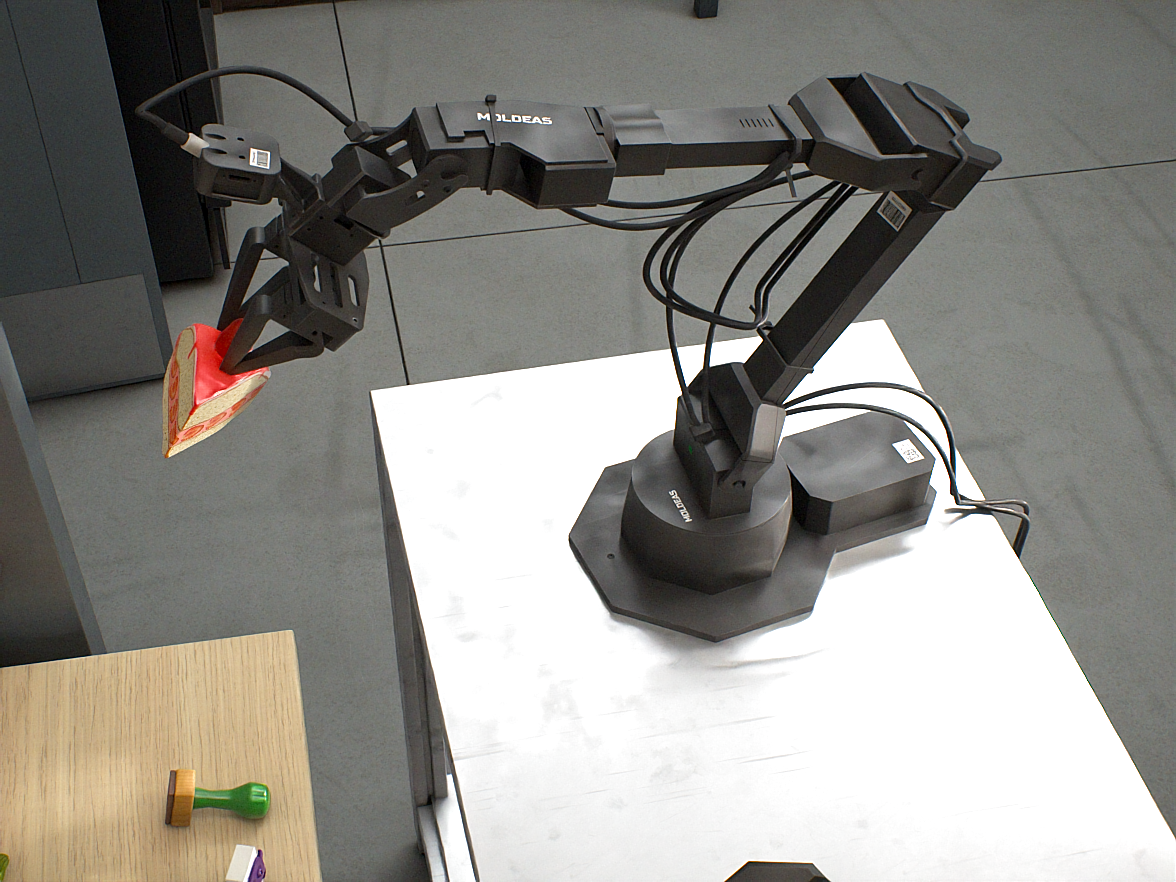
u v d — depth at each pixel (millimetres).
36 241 2486
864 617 1357
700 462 1316
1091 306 2858
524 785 1248
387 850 2133
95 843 1257
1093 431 2647
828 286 1233
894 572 1390
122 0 2492
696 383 1343
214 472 2604
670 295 1208
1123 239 2984
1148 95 3299
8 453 1254
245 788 1258
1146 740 2239
